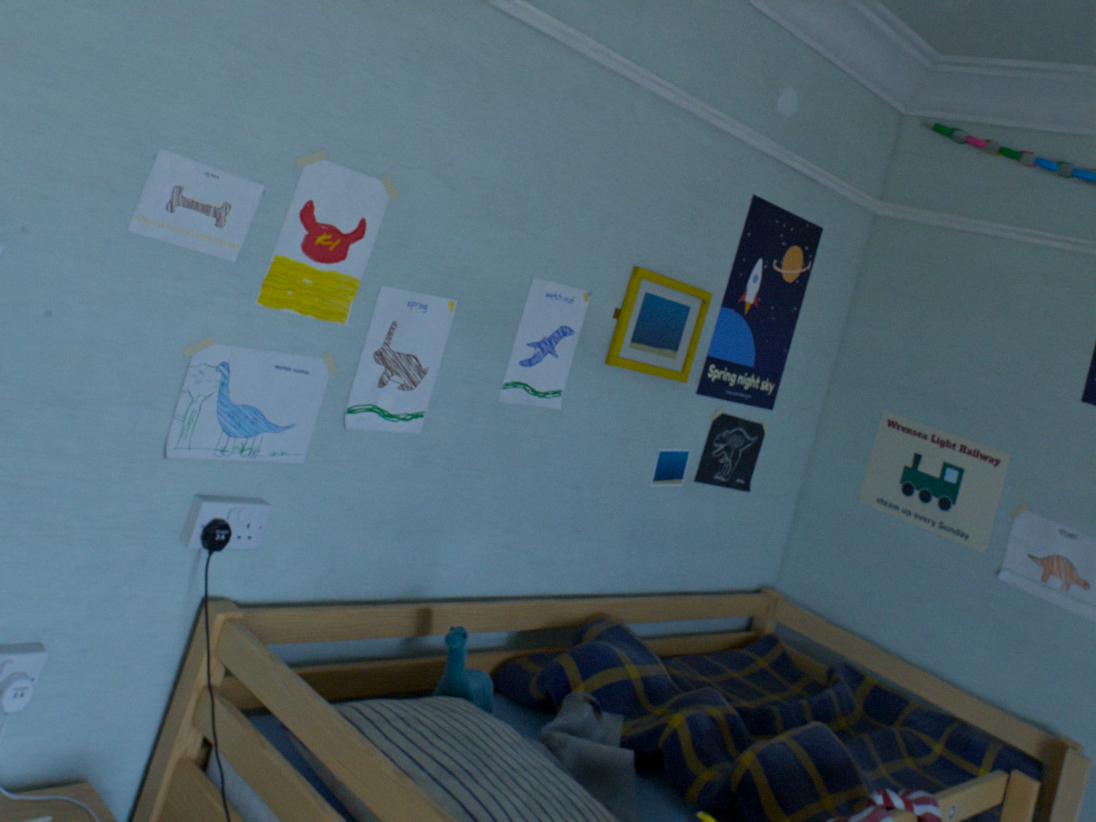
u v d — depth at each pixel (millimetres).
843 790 2175
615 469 2775
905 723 2844
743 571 3294
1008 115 3338
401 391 2229
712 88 2845
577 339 2597
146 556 1874
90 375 1759
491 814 1629
